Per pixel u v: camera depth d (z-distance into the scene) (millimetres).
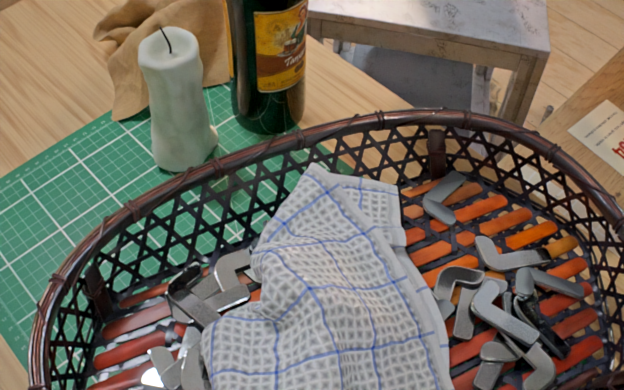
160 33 471
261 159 433
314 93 604
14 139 559
